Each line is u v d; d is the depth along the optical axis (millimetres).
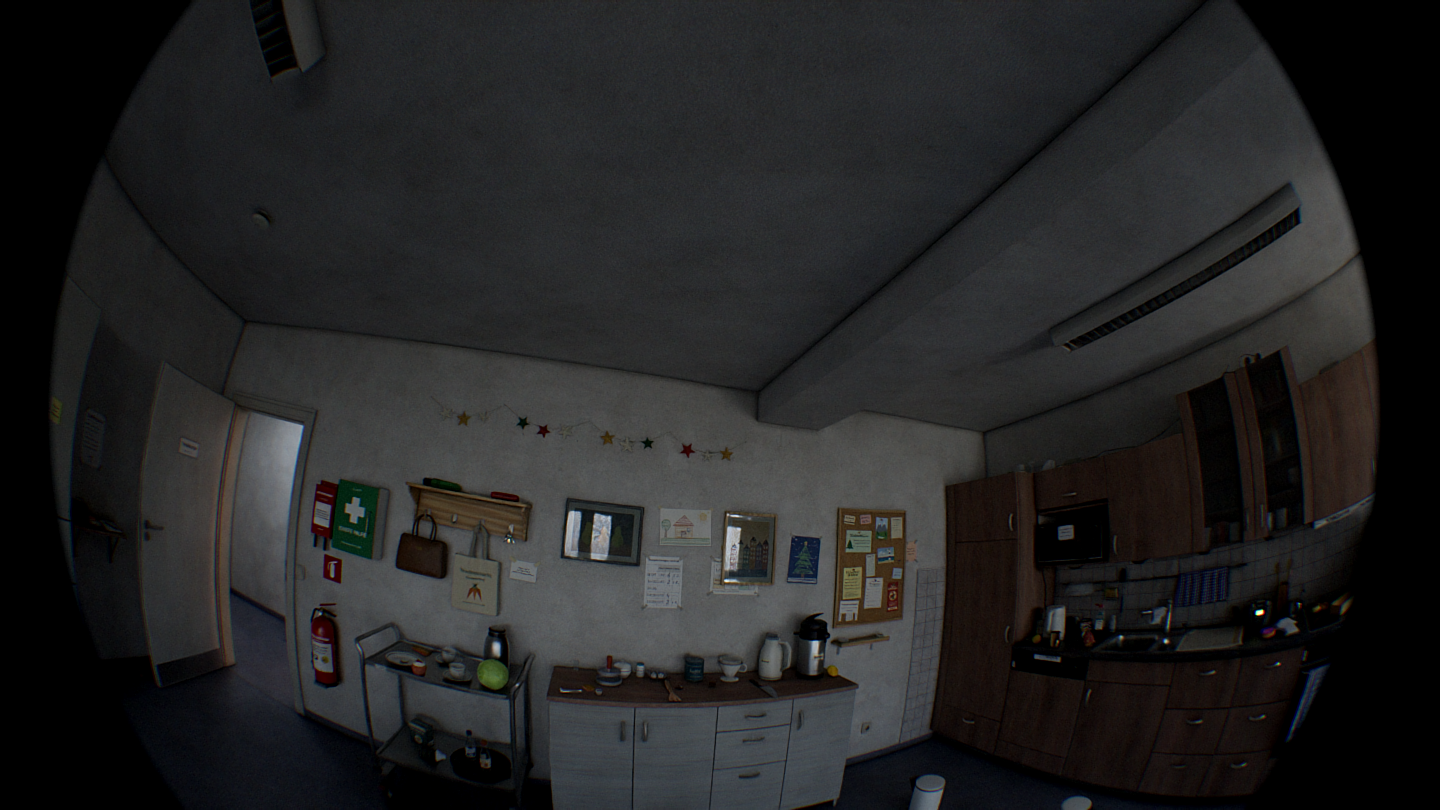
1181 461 1220
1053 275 923
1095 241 737
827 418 2450
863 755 2141
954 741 2120
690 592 2213
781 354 2117
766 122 846
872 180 982
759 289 1572
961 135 763
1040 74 509
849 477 2697
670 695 1673
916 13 488
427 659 1510
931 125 762
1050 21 367
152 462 644
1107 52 349
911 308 1285
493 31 551
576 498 2186
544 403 2274
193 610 802
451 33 523
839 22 556
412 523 1864
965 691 2157
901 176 946
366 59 495
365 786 932
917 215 1078
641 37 625
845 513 2604
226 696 717
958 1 426
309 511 1638
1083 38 357
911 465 2878
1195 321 1067
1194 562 1116
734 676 2029
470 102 733
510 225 1227
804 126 844
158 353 754
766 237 1276
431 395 2081
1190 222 495
